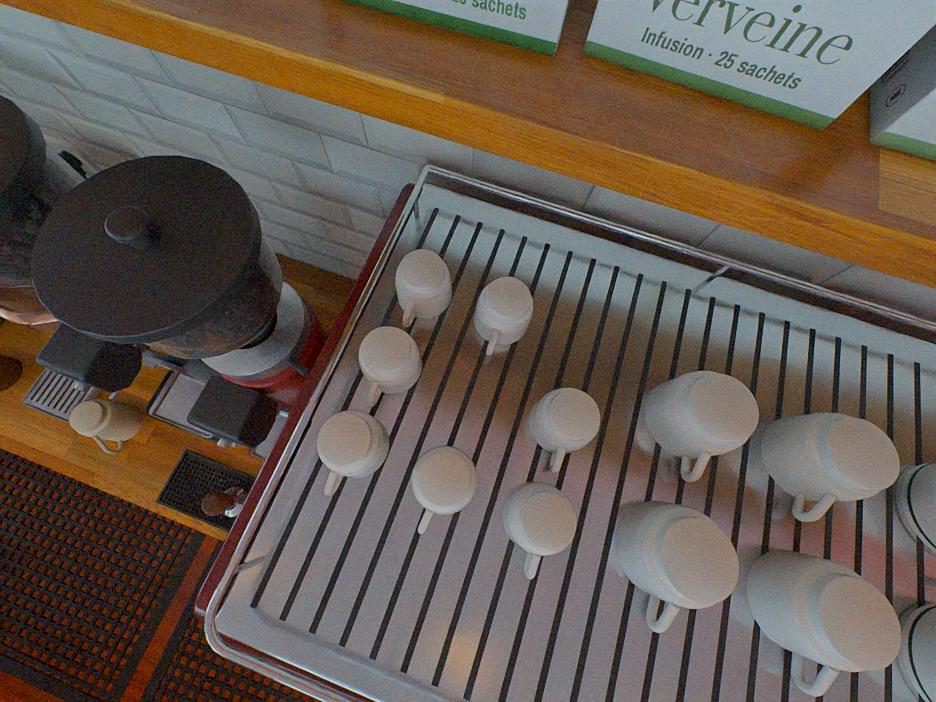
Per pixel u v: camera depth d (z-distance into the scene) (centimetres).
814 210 19.6
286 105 52.1
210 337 40.4
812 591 30.8
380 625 33.9
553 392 36.7
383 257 40.7
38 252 34.2
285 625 33.7
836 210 19.3
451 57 21.9
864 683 33.5
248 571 34.9
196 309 32.9
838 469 33.1
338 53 21.8
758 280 51.1
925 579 36.2
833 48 17.9
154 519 160.2
